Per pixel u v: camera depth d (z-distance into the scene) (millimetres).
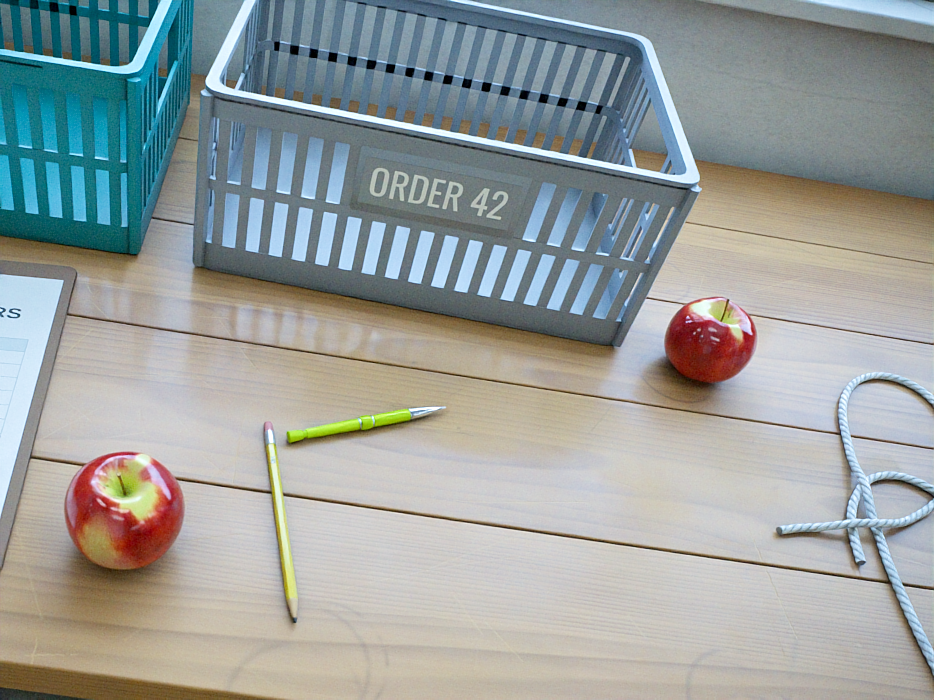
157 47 756
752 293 911
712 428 755
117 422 666
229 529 611
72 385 686
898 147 1098
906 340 893
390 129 692
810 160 1119
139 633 547
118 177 753
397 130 692
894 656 614
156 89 783
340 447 680
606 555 642
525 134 1088
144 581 573
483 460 691
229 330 756
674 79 1060
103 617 551
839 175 1130
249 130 708
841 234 1024
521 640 581
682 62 1045
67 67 686
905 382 832
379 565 608
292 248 782
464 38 1045
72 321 737
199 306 773
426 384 743
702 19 1009
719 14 1004
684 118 1093
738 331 750
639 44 892
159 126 828
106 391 686
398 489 658
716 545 663
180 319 757
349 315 793
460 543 631
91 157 741
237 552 599
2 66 689
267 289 803
